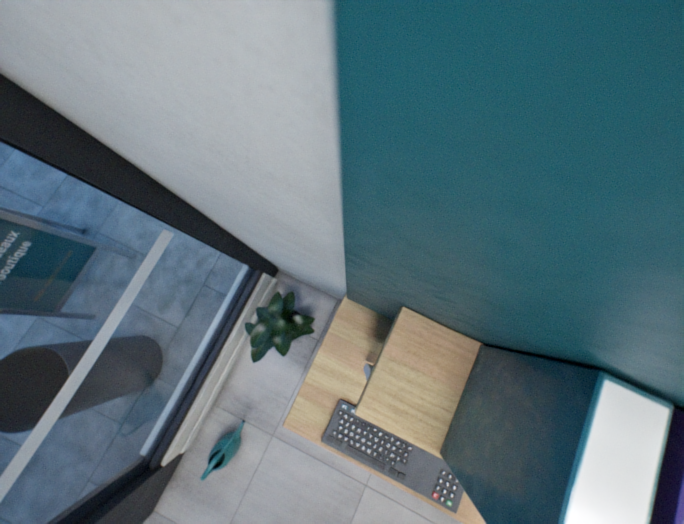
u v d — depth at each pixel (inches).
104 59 8.50
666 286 3.92
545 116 2.42
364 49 2.60
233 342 66.64
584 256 4.10
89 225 79.26
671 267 3.52
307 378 37.74
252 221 24.06
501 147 2.94
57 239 61.67
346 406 36.40
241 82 6.44
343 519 66.32
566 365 11.18
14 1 7.86
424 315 18.80
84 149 20.45
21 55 11.55
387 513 66.53
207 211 31.67
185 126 10.55
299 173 9.86
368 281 15.90
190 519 66.43
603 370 10.29
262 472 68.08
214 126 9.37
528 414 11.92
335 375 37.81
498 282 6.70
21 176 81.86
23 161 82.69
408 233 6.40
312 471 68.10
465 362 18.38
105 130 17.09
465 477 14.00
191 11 5.16
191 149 12.87
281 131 7.70
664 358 6.49
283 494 67.24
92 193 80.97
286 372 72.21
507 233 4.47
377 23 2.33
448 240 5.76
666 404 9.52
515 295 7.01
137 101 10.39
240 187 15.28
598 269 4.26
